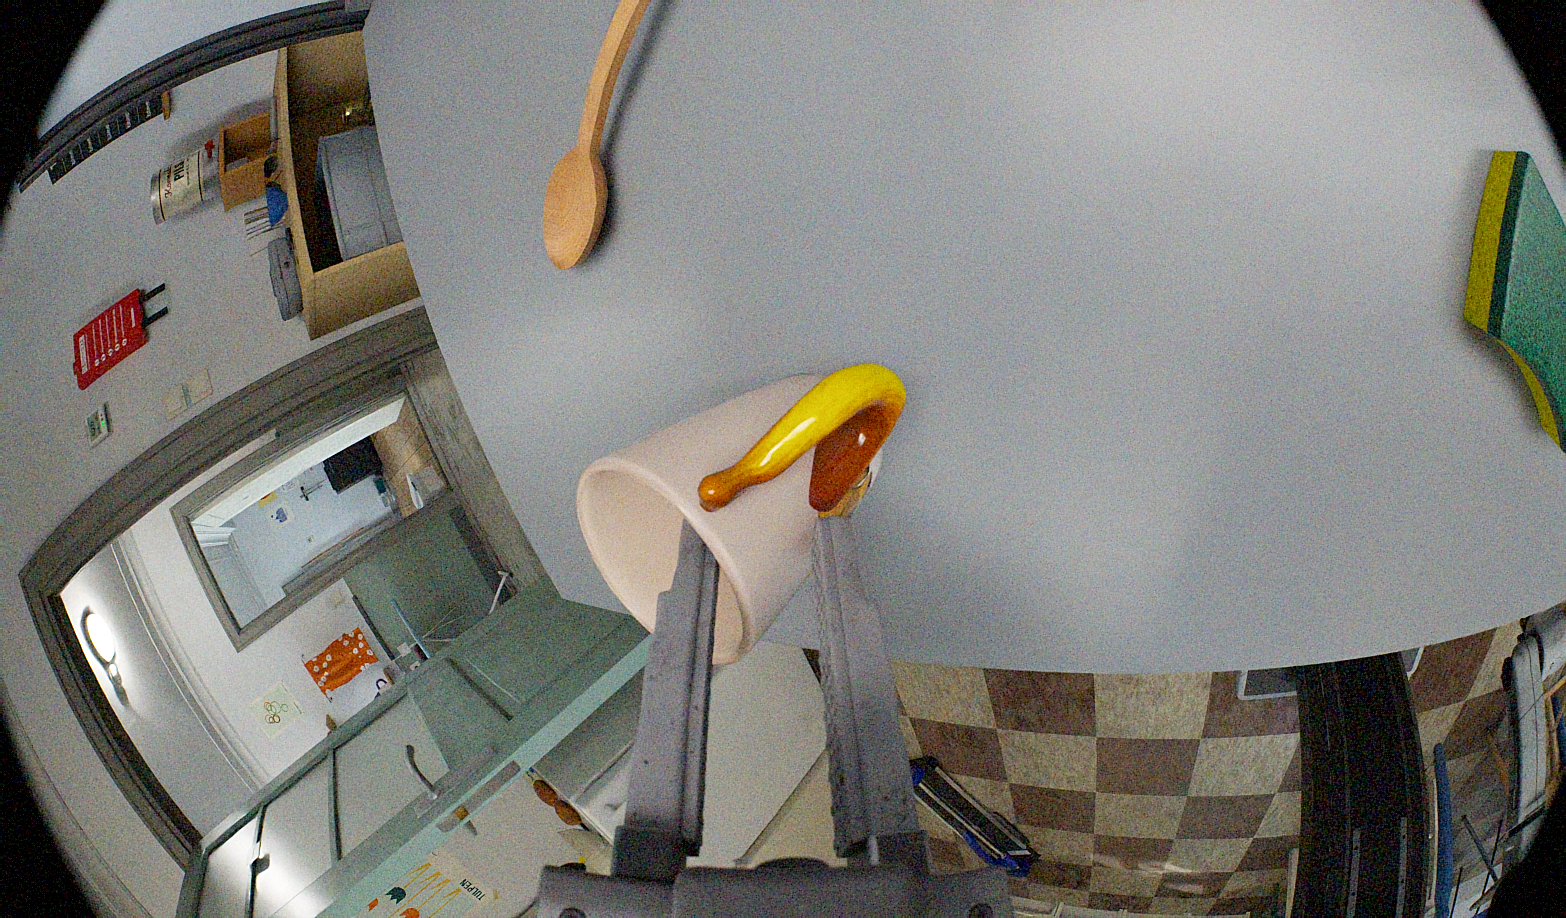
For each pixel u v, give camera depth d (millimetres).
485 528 3277
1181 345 134
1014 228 150
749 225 206
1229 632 157
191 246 662
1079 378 160
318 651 2430
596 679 796
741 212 205
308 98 840
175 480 673
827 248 192
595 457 364
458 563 3404
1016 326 165
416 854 484
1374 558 105
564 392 350
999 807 1483
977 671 1257
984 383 182
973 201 153
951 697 1358
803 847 1455
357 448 5347
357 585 2761
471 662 1098
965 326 176
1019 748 1298
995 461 193
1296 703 724
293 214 704
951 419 196
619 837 75
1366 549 107
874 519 242
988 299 167
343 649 2511
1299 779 749
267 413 930
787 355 227
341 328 1118
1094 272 141
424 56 283
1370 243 75
